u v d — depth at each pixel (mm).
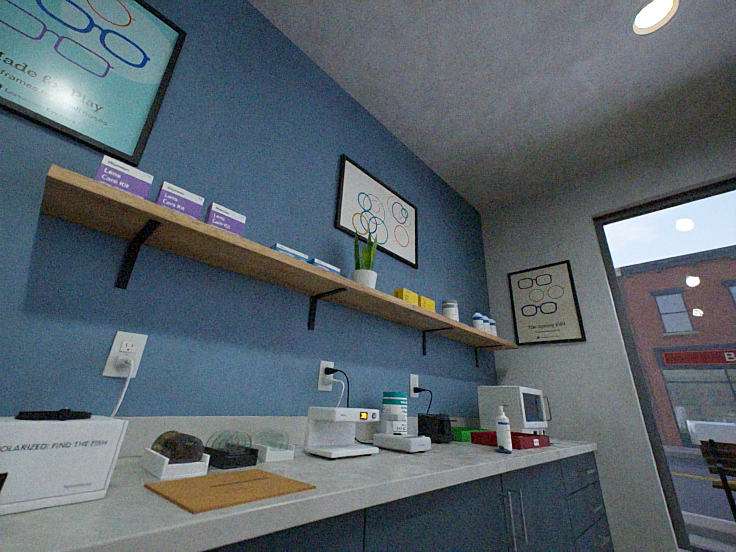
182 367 953
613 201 2260
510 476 1081
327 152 1635
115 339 853
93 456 487
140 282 926
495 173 2470
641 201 2169
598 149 2209
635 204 2202
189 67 1192
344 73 1775
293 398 1187
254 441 1036
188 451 735
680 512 1706
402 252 1898
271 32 1541
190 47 1214
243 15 1439
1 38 830
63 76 902
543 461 1254
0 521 399
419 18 1511
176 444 886
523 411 1728
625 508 1783
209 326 1032
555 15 1481
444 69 1730
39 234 800
